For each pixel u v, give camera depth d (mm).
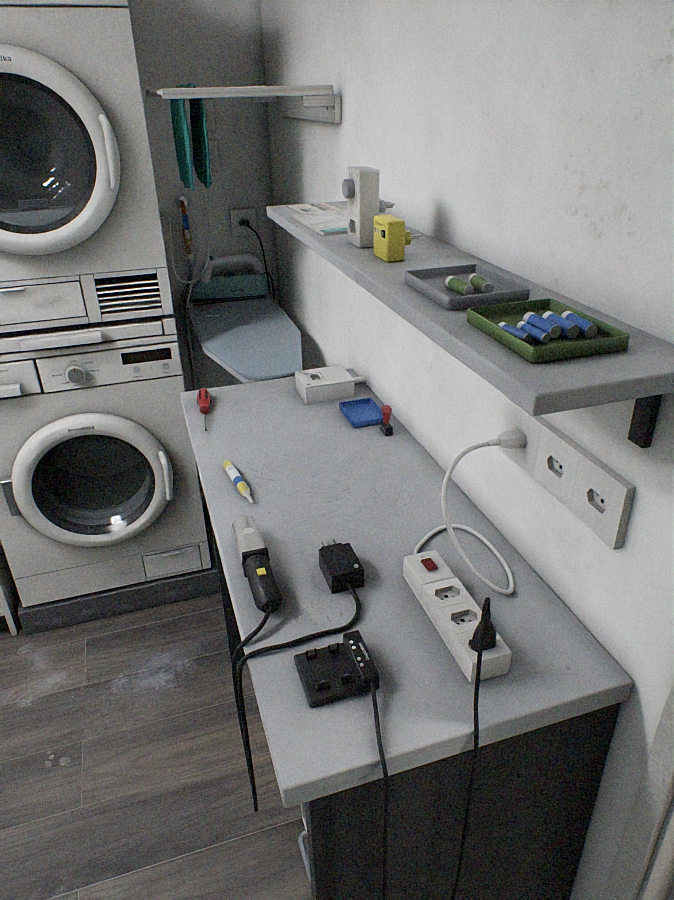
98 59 1511
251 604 951
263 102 1958
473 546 1059
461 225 1049
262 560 977
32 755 1758
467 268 908
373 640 884
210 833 1564
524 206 877
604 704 820
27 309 1703
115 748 1771
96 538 2016
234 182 2256
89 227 1622
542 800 900
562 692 803
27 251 1606
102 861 1512
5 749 1775
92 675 1994
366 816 787
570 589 922
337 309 1781
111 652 2074
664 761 771
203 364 2515
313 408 1524
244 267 2397
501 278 852
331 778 716
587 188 753
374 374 1576
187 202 2239
